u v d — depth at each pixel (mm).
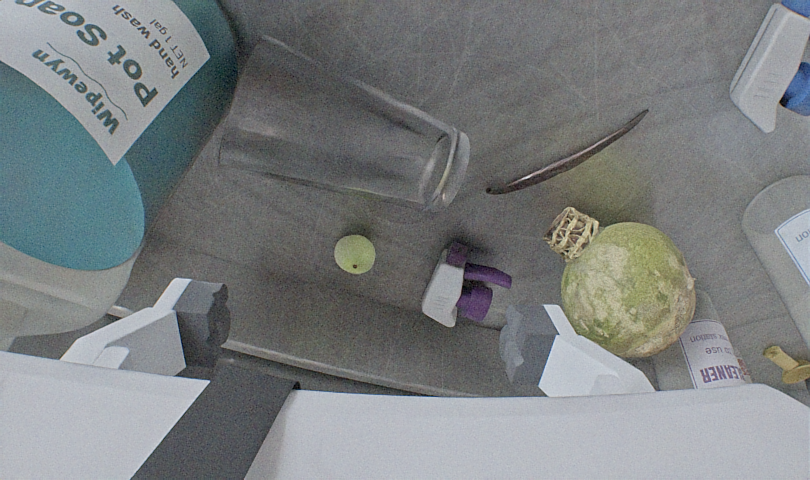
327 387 418
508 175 358
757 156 330
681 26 262
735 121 309
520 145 338
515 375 119
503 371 476
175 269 410
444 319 452
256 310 418
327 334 430
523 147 339
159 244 421
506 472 63
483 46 283
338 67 296
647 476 63
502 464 64
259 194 379
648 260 316
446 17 270
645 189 362
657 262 315
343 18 271
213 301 107
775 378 628
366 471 60
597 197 371
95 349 81
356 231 408
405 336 463
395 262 436
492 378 465
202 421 60
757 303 477
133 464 53
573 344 110
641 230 332
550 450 67
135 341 91
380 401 74
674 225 390
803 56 265
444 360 460
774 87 258
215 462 53
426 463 63
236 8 265
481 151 343
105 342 84
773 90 260
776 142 319
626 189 363
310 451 62
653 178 353
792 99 262
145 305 374
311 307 444
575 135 329
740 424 75
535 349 115
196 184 372
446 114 321
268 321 415
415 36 280
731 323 507
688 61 279
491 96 309
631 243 325
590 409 77
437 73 298
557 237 360
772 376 622
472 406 76
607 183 360
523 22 270
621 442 70
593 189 365
